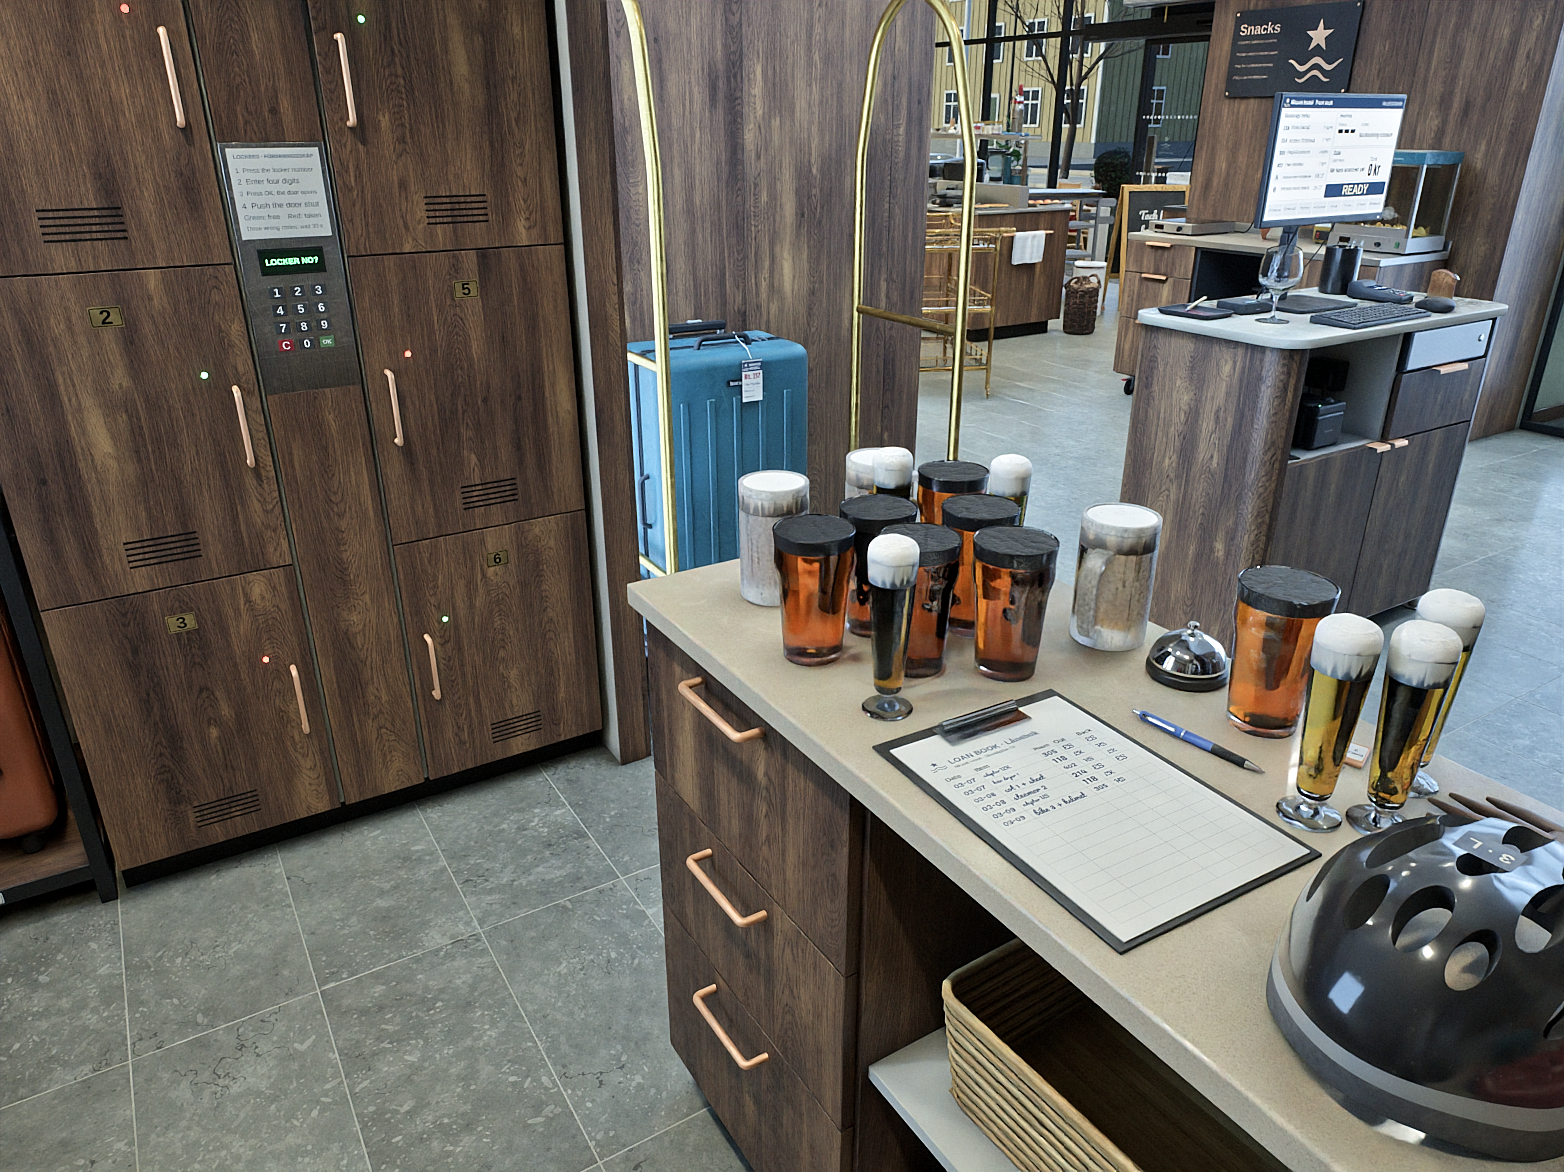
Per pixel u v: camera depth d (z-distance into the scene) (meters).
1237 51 5.794
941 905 1.174
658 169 2.270
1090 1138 0.954
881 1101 1.239
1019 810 0.927
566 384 2.315
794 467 2.859
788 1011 1.291
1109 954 0.773
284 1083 1.784
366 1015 1.919
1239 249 5.379
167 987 1.981
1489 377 5.223
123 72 1.737
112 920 2.148
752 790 1.246
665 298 2.376
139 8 1.720
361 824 2.440
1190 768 0.995
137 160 1.785
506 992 1.969
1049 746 1.021
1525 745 2.744
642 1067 1.813
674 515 2.576
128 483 1.938
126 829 2.140
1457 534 4.140
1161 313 2.999
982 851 0.882
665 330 2.401
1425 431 3.129
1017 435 5.446
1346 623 0.850
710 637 1.248
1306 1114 0.649
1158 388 3.014
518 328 2.219
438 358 2.153
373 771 2.380
